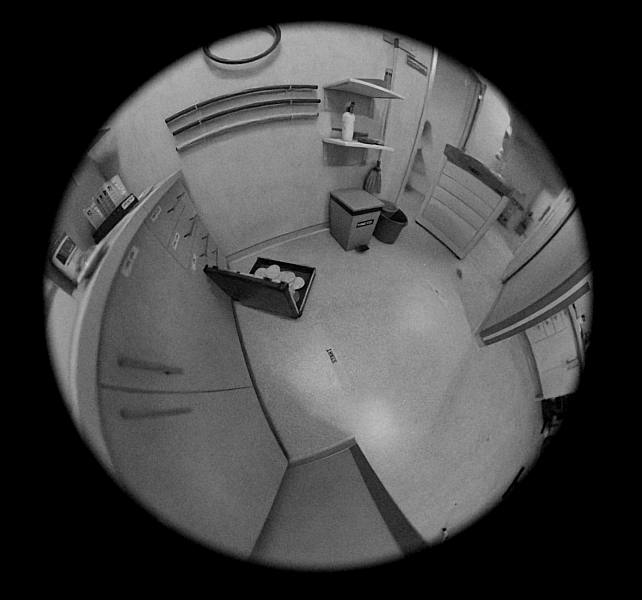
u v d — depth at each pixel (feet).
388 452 1.772
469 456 1.218
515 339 2.479
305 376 2.571
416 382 2.416
